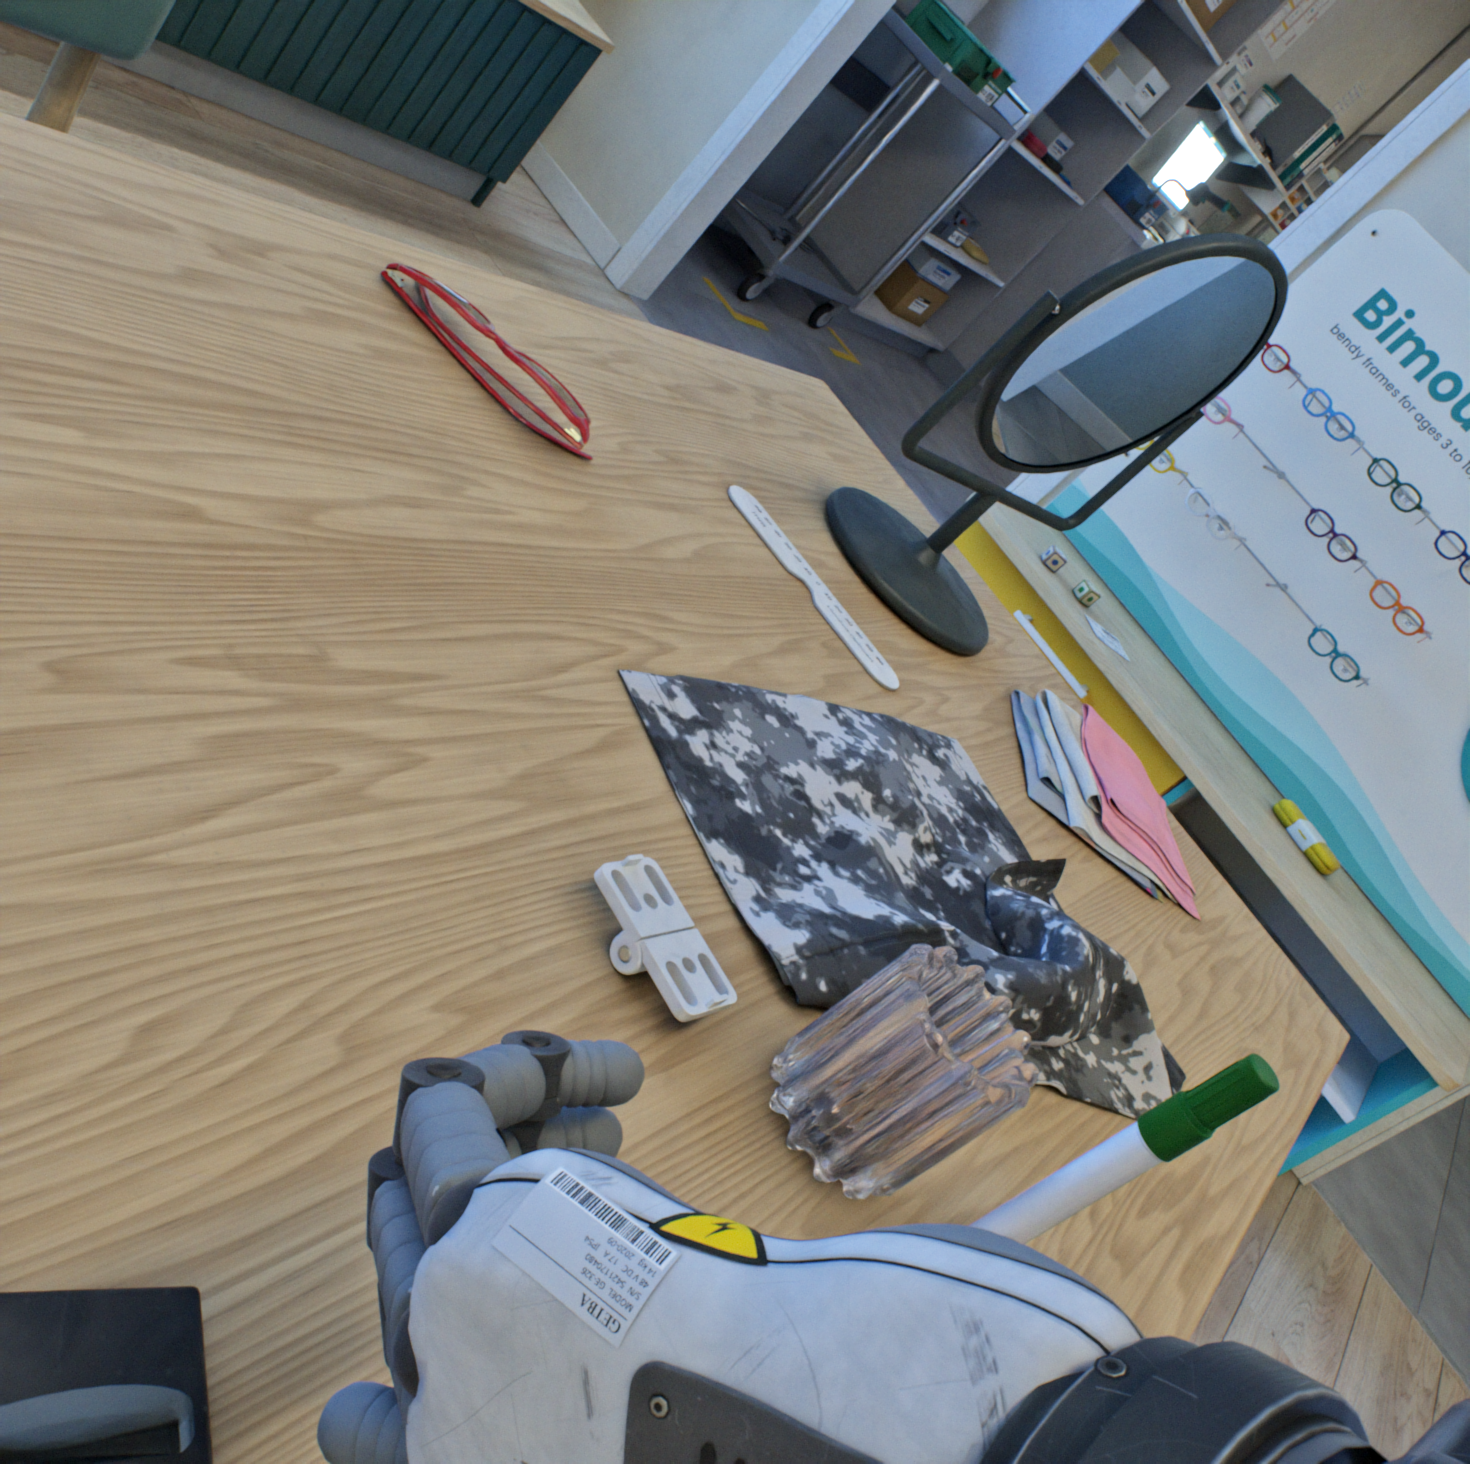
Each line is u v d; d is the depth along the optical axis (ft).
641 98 10.940
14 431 1.398
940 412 2.615
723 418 2.948
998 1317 0.560
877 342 16.710
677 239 11.035
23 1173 0.928
